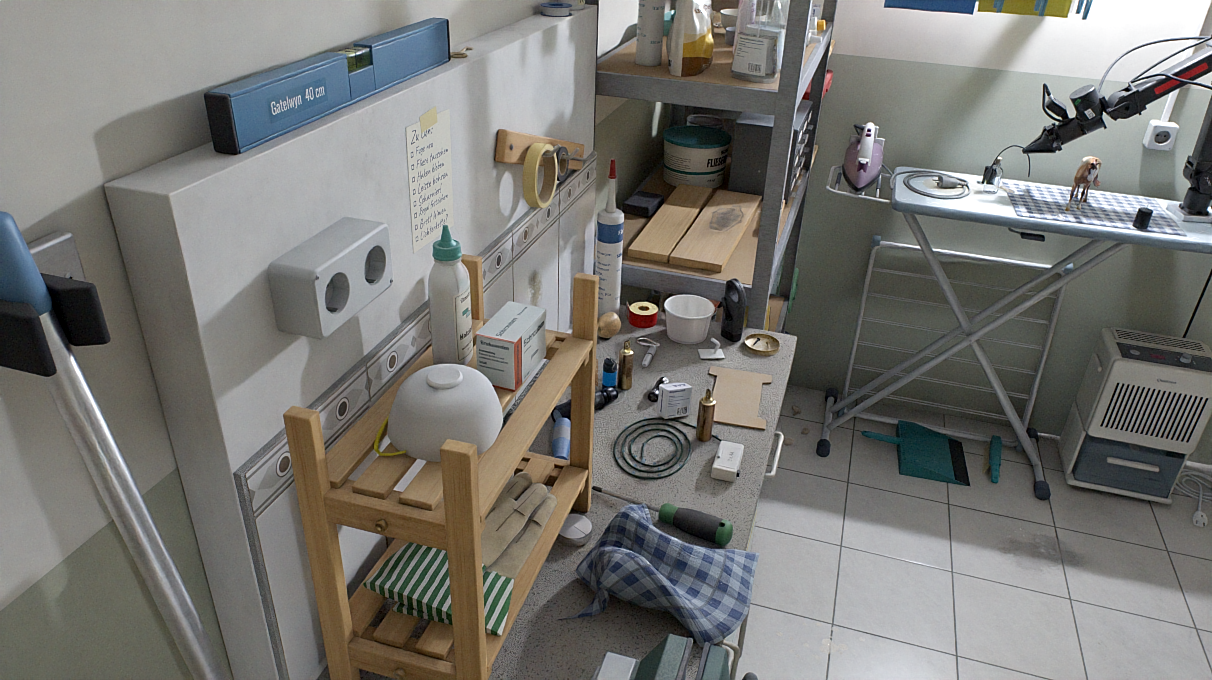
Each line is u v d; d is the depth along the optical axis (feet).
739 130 6.732
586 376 3.569
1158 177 8.159
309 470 2.568
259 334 2.504
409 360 3.381
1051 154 8.343
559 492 3.651
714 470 4.156
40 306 1.808
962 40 8.114
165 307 2.257
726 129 8.647
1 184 1.879
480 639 2.729
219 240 2.273
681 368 5.068
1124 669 6.869
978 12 7.967
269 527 2.676
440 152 3.375
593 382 3.600
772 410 4.720
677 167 7.055
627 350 4.742
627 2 6.132
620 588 3.334
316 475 2.570
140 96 2.194
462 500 2.446
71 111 2.011
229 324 2.371
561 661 3.205
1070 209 7.713
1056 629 7.204
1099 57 7.846
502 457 2.782
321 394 2.873
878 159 8.263
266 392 2.586
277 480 2.672
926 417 9.897
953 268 9.143
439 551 3.214
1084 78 7.960
